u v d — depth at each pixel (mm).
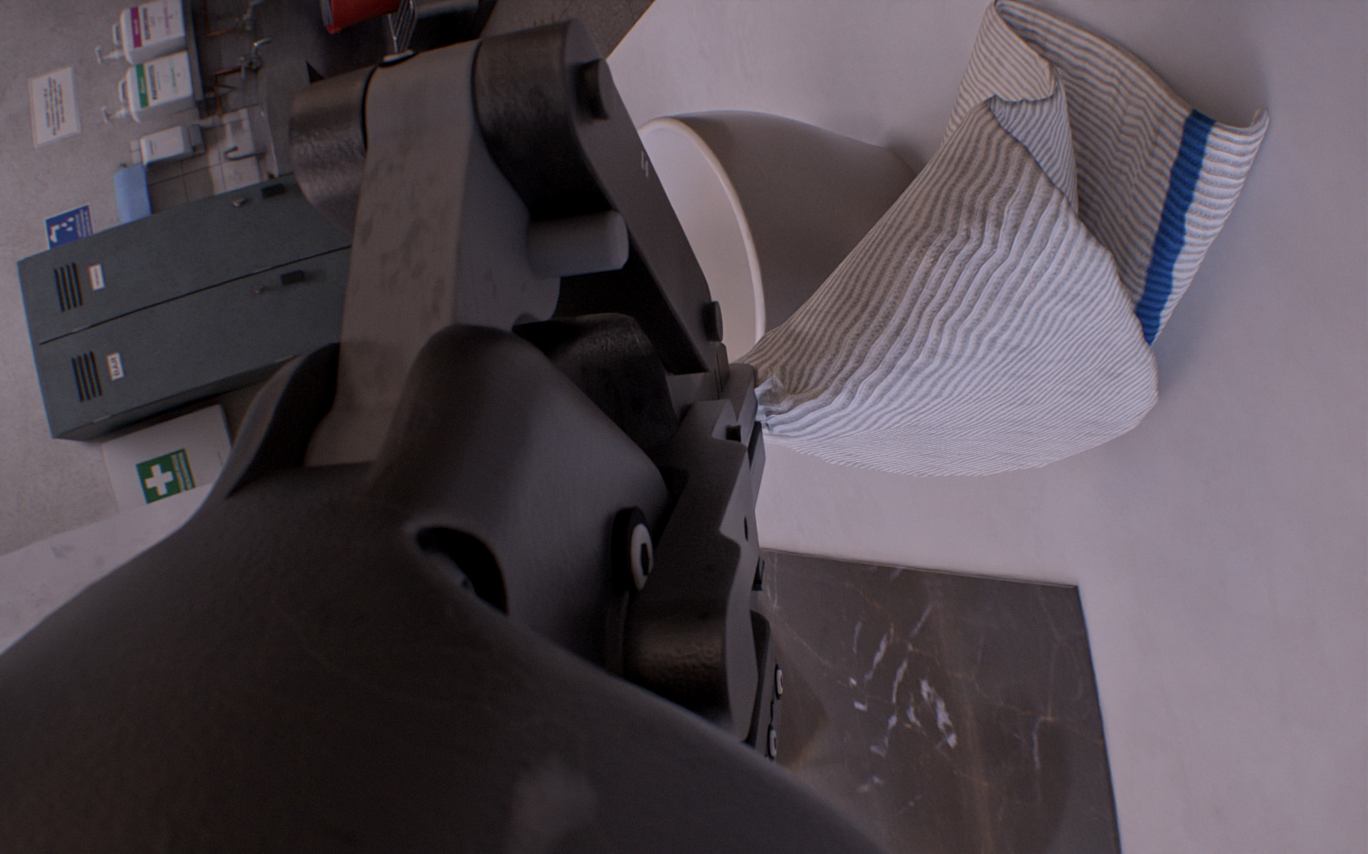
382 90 67
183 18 2747
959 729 332
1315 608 186
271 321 2674
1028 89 203
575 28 67
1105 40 191
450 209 64
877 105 275
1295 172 162
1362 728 178
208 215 2582
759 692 99
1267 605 199
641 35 394
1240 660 210
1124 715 255
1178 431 213
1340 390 168
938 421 172
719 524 83
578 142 67
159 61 2716
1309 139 156
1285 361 179
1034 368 160
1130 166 189
